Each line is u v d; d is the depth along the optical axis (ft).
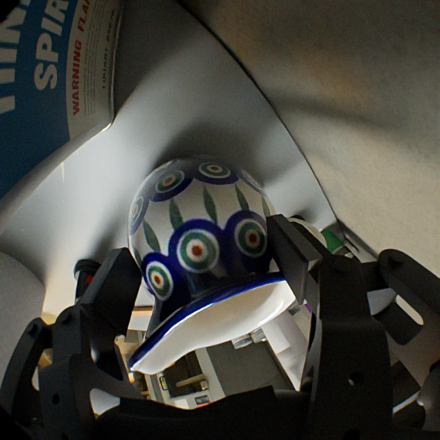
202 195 0.273
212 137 0.474
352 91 0.211
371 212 0.538
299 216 0.861
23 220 0.297
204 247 0.239
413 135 0.170
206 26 0.291
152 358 0.217
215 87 0.389
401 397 1.071
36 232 0.343
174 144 0.440
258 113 0.482
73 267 0.489
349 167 0.444
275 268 0.275
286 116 0.507
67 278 0.497
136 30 0.217
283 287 0.324
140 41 0.240
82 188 0.376
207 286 0.222
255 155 0.571
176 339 0.277
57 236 0.397
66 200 0.364
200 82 0.366
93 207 0.423
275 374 3.035
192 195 0.271
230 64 0.361
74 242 0.444
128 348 3.965
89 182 0.379
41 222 0.342
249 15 0.191
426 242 0.309
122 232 0.520
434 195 0.202
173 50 0.287
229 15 0.214
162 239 0.245
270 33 0.212
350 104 0.241
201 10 0.230
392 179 0.299
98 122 0.231
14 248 0.303
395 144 0.220
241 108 0.453
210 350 2.627
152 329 0.204
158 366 0.222
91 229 0.456
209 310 0.405
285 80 0.329
